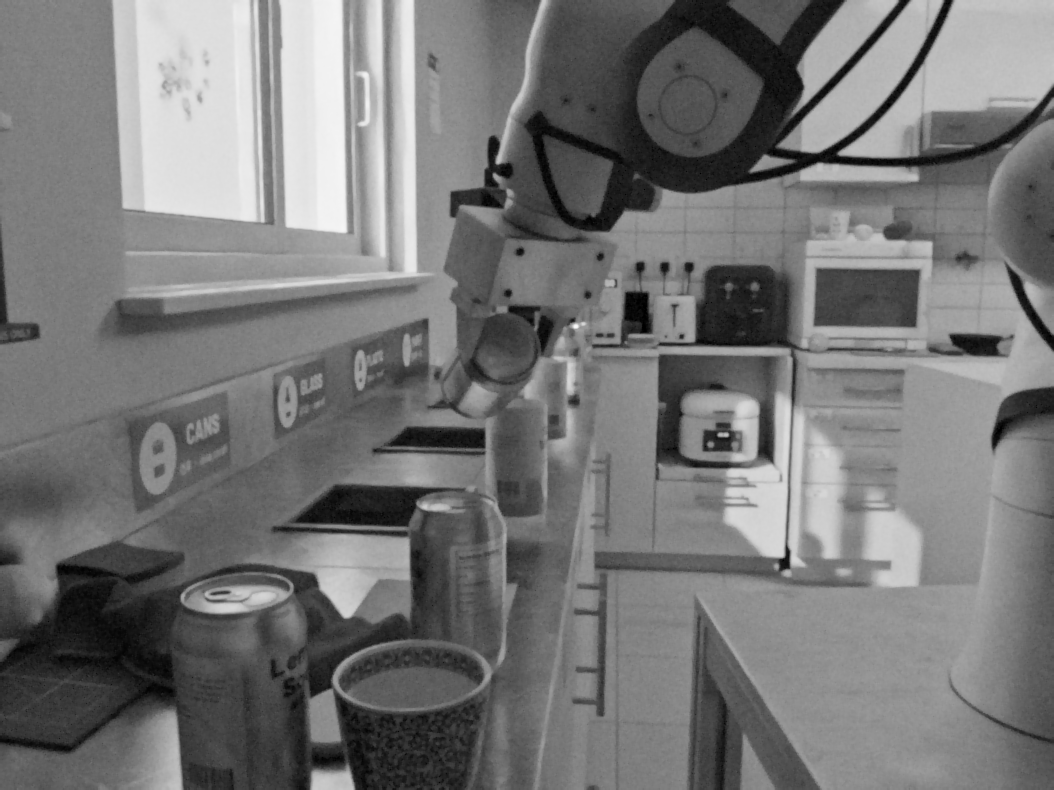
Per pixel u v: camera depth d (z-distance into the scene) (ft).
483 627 1.934
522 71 11.892
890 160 1.888
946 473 8.232
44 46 2.609
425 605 1.928
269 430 4.294
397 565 2.767
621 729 7.417
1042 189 1.554
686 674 8.412
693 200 11.904
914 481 8.882
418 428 4.992
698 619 2.620
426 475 3.922
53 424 2.699
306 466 4.081
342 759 1.685
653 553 11.276
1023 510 1.866
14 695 1.891
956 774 1.692
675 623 9.603
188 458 3.467
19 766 1.642
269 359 4.414
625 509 11.062
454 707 1.451
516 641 2.218
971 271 11.677
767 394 12.040
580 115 1.944
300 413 4.713
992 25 10.223
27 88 2.538
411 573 1.962
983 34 10.247
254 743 1.398
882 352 10.522
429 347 7.986
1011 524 1.897
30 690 1.915
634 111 1.637
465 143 9.971
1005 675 1.891
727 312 11.075
